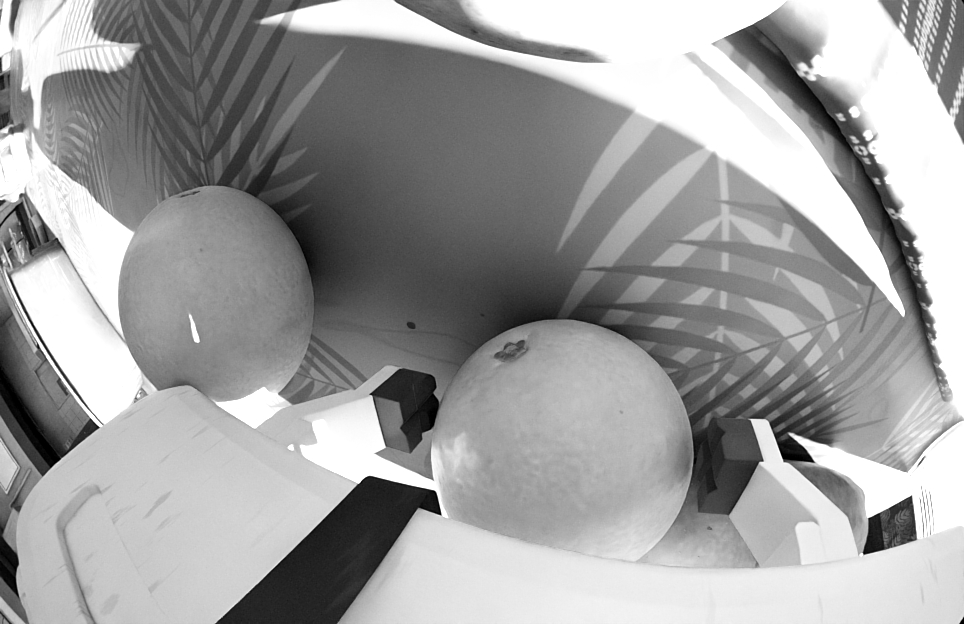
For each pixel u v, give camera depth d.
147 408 0.061
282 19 0.072
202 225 0.076
